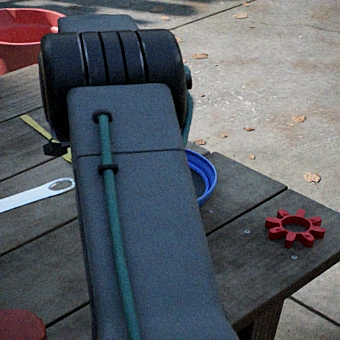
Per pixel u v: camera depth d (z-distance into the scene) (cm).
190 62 300.7
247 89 284.3
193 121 264.2
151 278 44.1
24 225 105.3
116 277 44.0
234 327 92.4
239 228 106.4
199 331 42.0
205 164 115.6
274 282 97.7
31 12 273.3
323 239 105.1
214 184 109.7
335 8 350.1
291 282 97.8
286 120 266.9
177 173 48.5
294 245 103.8
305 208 110.7
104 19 63.8
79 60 52.3
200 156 115.7
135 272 44.3
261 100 277.8
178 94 53.4
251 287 96.8
